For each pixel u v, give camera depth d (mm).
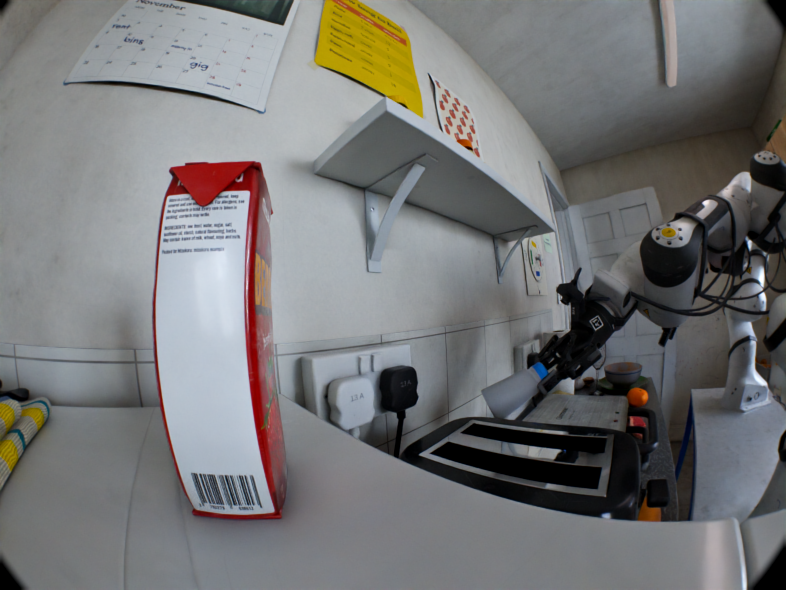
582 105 1129
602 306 346
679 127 954
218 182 69
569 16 574
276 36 290
